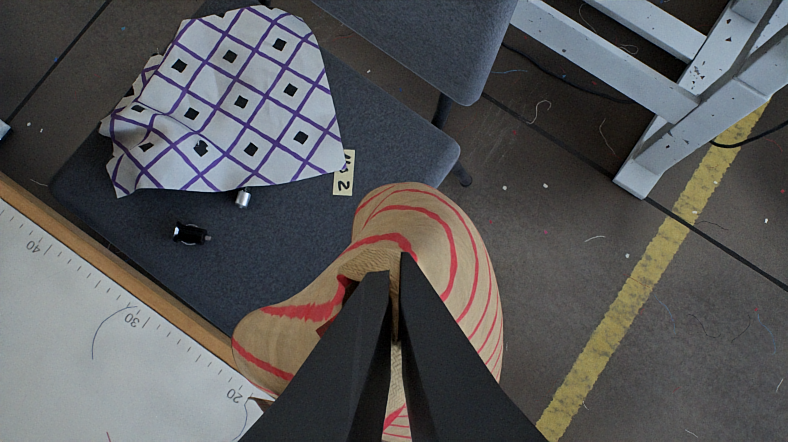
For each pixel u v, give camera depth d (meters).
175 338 0.500
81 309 0.505
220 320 0.798
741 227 1.271
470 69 0.638
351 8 0.686
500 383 1.221
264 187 0.826
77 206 0.825
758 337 1.232
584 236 1.271
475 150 1.305
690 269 1.257
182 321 0.503
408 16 0.631
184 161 0.798
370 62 1.341
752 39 0.956
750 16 1.283
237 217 0.819
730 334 1.234
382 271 0.108
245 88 0.849
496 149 1.305
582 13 1.358
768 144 1.302
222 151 0.830
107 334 0.501
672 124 1.073
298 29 0.872
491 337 0.258
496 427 0.076
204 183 0.805
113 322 0.503
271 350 0.265
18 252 0.514
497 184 1.291
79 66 1.345
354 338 0.092
